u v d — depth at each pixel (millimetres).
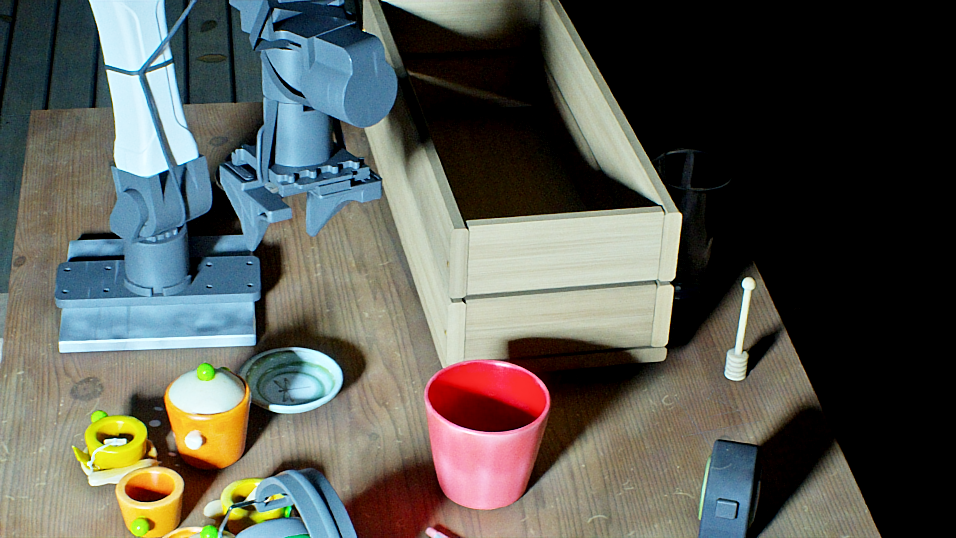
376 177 1621
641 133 2219
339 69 1511
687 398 1798
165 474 1619
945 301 3362
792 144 3815
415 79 2142
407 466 1702
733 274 1977
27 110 3842
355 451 1718
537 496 1673
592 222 1712
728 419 1773
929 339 3265
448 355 1767
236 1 1553
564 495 1675
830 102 3971
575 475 1699
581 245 1724
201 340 1836
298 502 1330
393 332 1873
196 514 1640
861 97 3994
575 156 2025
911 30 4297
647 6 4327
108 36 1744
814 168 3738
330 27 1534
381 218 2047
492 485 1630
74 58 4034
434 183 1756
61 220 2026
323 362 1794
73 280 1890
